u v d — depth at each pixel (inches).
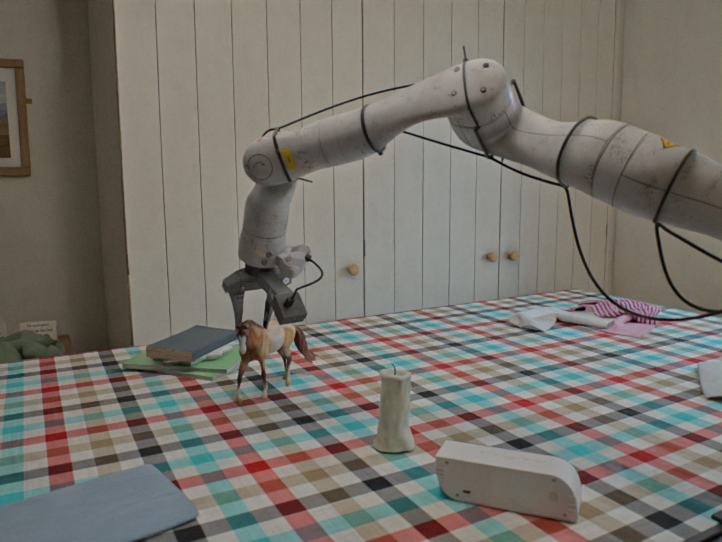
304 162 34.84
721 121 77.92
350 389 45.35
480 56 77.64
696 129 81.01
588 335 59.72
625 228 92.18
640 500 29.45
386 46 71.14
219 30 61.91
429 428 38.29
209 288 64.80
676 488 30.50
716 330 61.02
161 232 61.73
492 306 73.07
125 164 59.29
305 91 67.13
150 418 40.02
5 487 30.93
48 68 75.48
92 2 71.37
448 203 78.09
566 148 28.54
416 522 27.90
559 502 27.73
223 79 62.74
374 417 40.10
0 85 72.99
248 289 40.01
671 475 31.84
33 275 77.63
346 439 36.79
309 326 64.13
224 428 38.44
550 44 82.92
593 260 92.15
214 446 35.88
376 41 70.45
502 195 82.14
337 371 49.50
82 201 79.32
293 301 36.47
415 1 72.21
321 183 69.41
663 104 84.96
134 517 27.26
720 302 79.96
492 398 43.30
